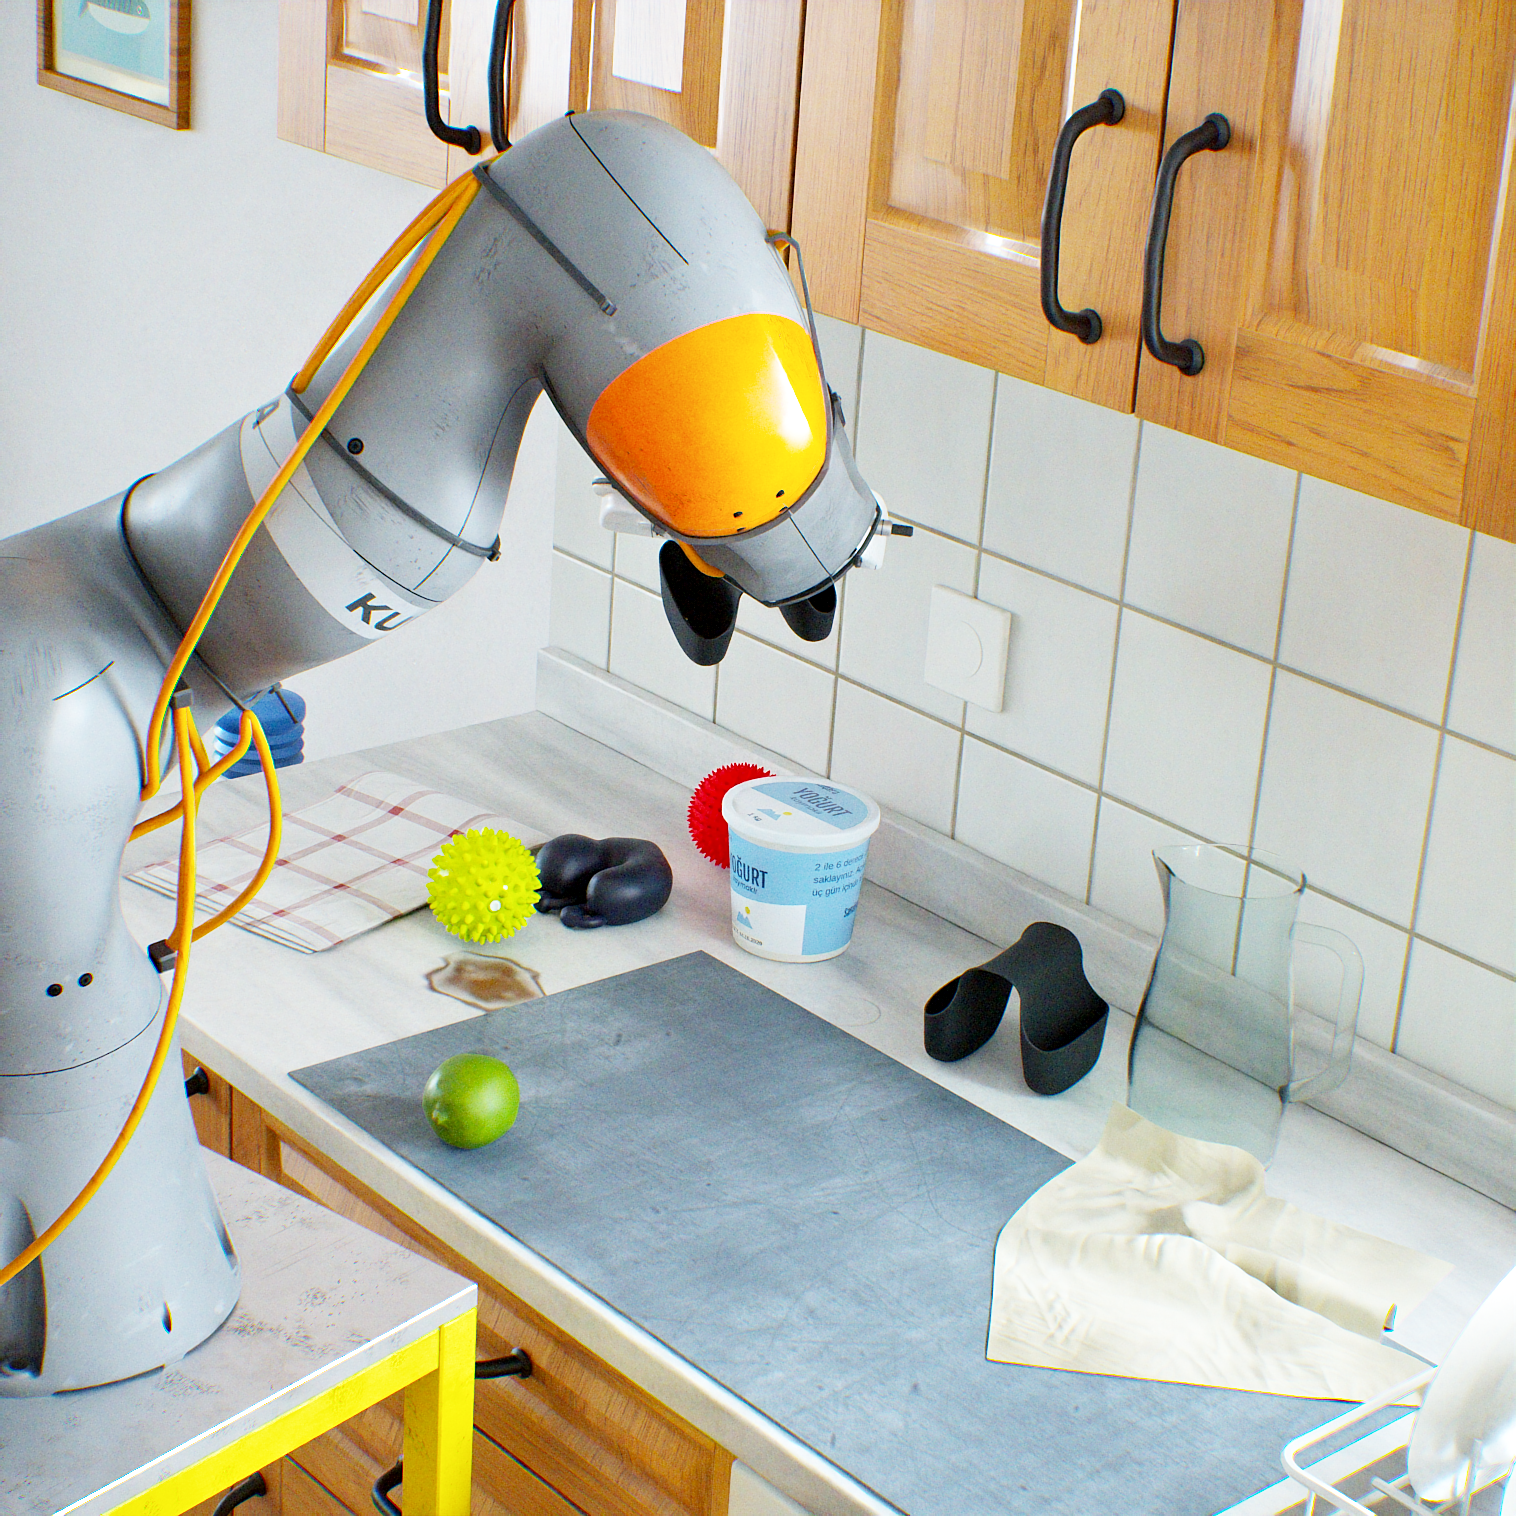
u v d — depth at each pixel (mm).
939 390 2388
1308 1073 2198
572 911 2398
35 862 1590
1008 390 2331
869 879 2528
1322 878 2183
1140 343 1779
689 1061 2201
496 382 1552
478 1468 2093
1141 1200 2051
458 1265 2063
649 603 2720
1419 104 1594
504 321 1529
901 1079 2197
